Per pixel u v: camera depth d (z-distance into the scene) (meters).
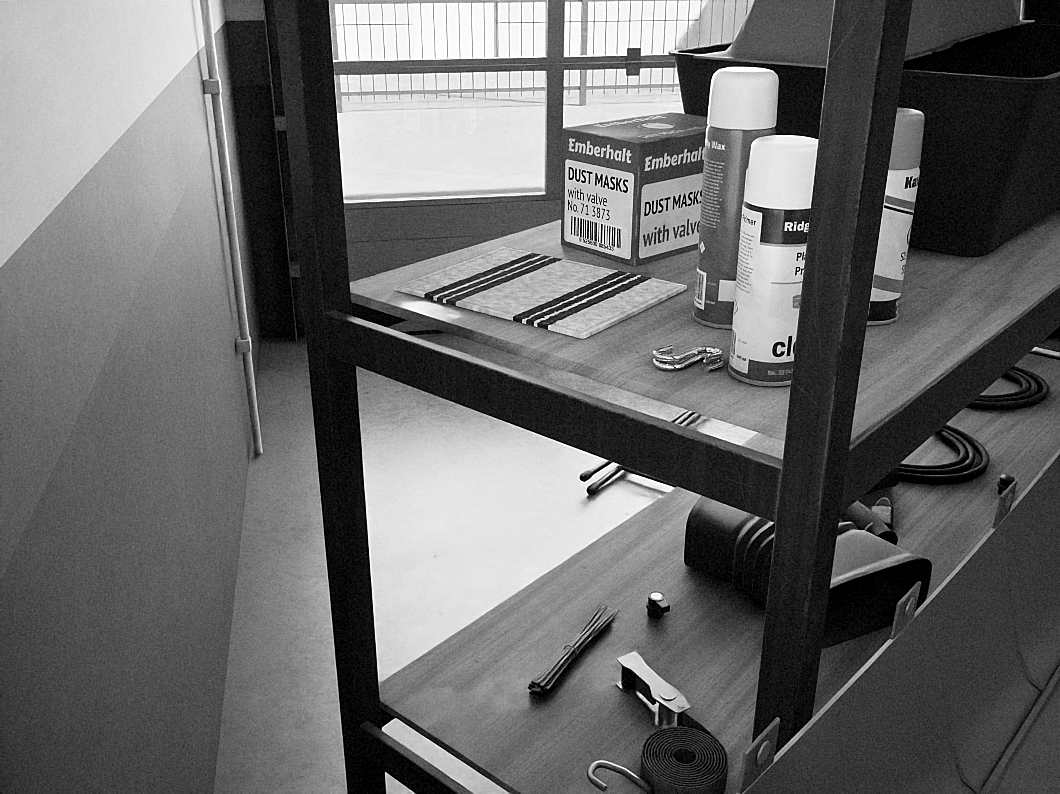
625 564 1.624
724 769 1.207
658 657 1.414
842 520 1.717
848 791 0.779
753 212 0.832
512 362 4.263
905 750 0.860
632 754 1.247
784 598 0.805
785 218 0.819
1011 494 1.014
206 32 2.940
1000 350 1.027
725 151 0.943
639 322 1.024
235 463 3.030
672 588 1.564
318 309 1.090
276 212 4.312
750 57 1.262
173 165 2.259
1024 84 1.102
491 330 1.003
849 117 0.654
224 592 2.545
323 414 1.144
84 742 1.187
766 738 0.668
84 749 1.184
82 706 1.190
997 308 1.063
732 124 0.931
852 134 0.657
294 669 2.476
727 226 0.967
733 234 0.969
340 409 1.143
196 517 2.179
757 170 0.821
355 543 1.218
